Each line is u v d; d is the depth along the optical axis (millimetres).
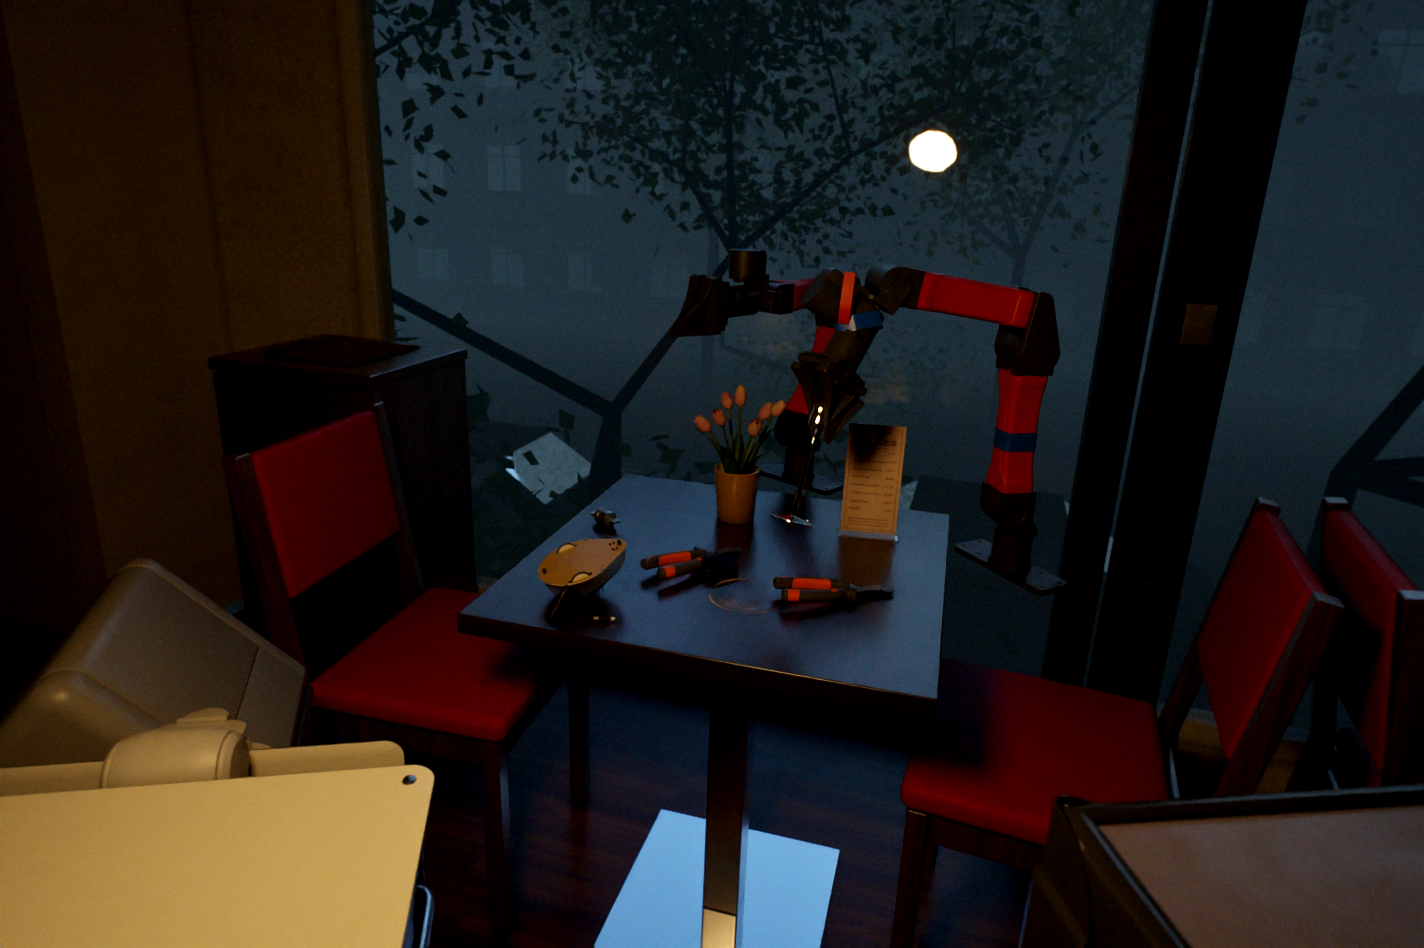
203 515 2655
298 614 2263
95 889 598
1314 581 1138
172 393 2501
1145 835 430
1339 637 1346
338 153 2374
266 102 2398
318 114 2358
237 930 570
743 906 1689
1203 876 406
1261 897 394
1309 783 1545
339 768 810
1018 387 1351
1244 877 406
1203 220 1814
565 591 1220
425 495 2269
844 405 1280
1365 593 1220
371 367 2082
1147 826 436
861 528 1601
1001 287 1311
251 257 2556
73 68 2129
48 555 2510
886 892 1749
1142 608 2060
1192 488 1962
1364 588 1224
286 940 564
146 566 1145
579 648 1225
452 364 2312
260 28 2341
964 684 1606
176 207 2441
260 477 1485
